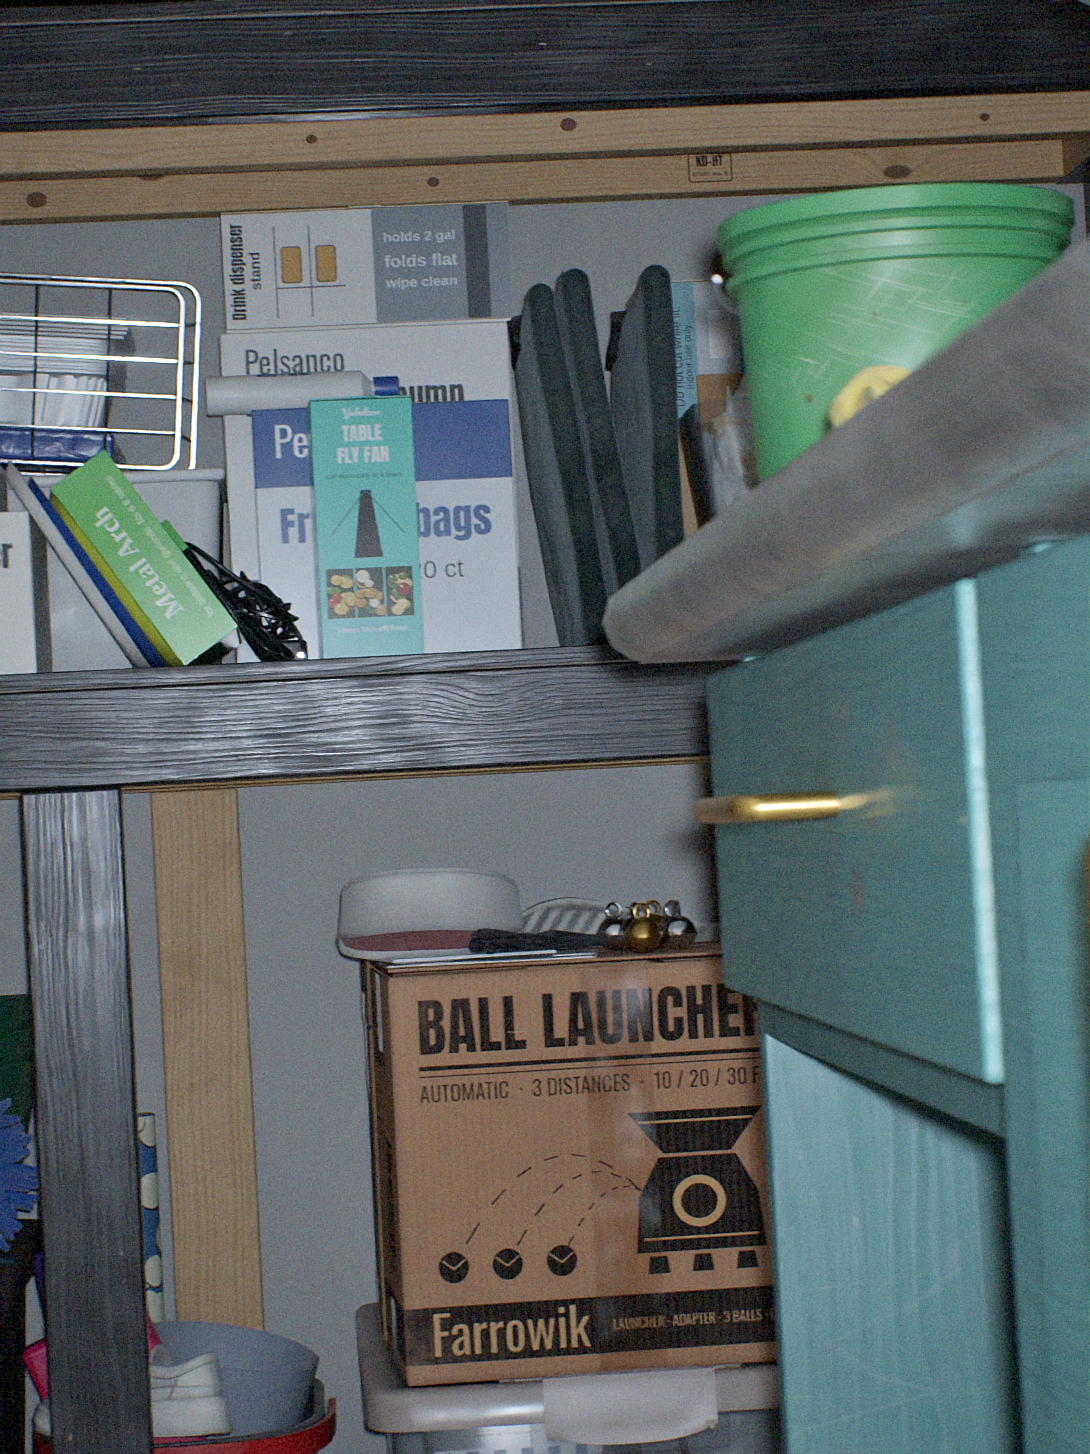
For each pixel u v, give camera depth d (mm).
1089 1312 869
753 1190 3094
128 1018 3109
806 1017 1486
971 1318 1629
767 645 1544
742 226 1533
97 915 3110
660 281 3162
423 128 3386
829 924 1288
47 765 3111
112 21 3135
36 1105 3101
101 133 3363
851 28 3185
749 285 1544
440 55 3157
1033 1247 952
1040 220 1517
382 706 3134
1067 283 665
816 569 1082
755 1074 3099
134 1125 3107
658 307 3160
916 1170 1629
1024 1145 957
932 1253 1628
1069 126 3433
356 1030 3702
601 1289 3075
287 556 3364
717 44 3176
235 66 3143
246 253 3444
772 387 1534
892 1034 1162
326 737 3130
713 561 1228
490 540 3379
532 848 3722
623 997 3086
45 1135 3100
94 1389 3096
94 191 3605
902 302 1497
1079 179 3703
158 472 3414
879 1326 1626
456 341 3454
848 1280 1625
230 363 3437
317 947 3702
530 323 3177
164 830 3590
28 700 3111
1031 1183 950
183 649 3139
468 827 3718
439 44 3157
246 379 3376
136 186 3608
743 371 3523
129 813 3692
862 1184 1627
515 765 3152
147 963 3688
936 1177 1630
